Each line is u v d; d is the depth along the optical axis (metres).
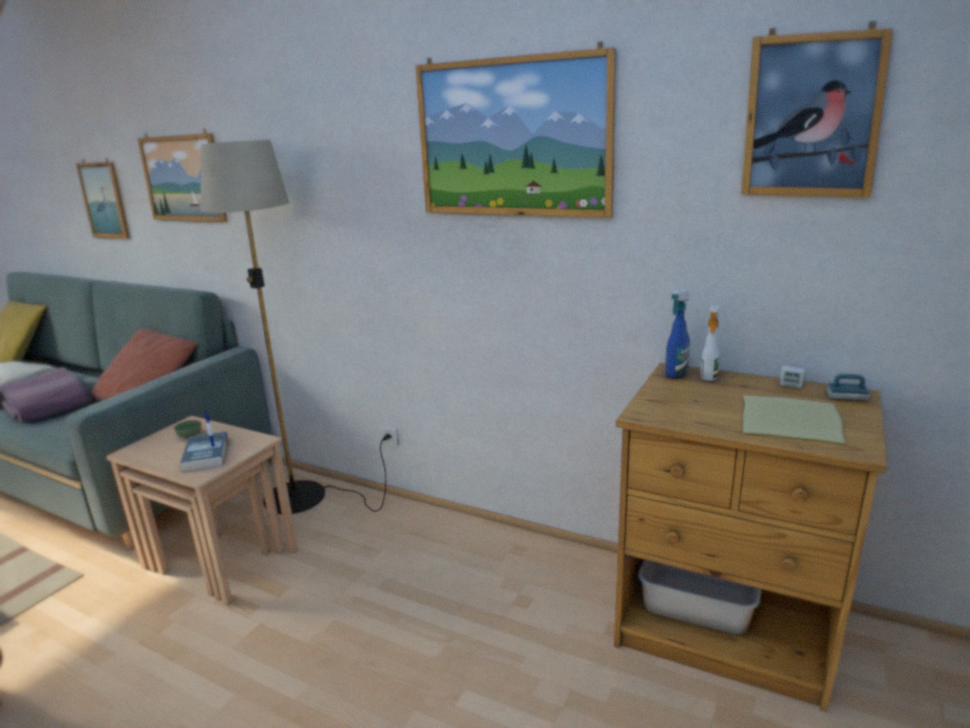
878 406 1.758
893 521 1.981
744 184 1.847
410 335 2.620
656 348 2.158
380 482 2.985
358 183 2.492
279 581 2.416
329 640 2.125
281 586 2.389
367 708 1.865
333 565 2.495
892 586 2.048
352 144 2.446
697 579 2.192
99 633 2.180
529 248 2.252
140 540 2.461
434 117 2.236
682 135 1.901
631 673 1.945
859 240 1.776
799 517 1.627
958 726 1.697
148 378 2.843
